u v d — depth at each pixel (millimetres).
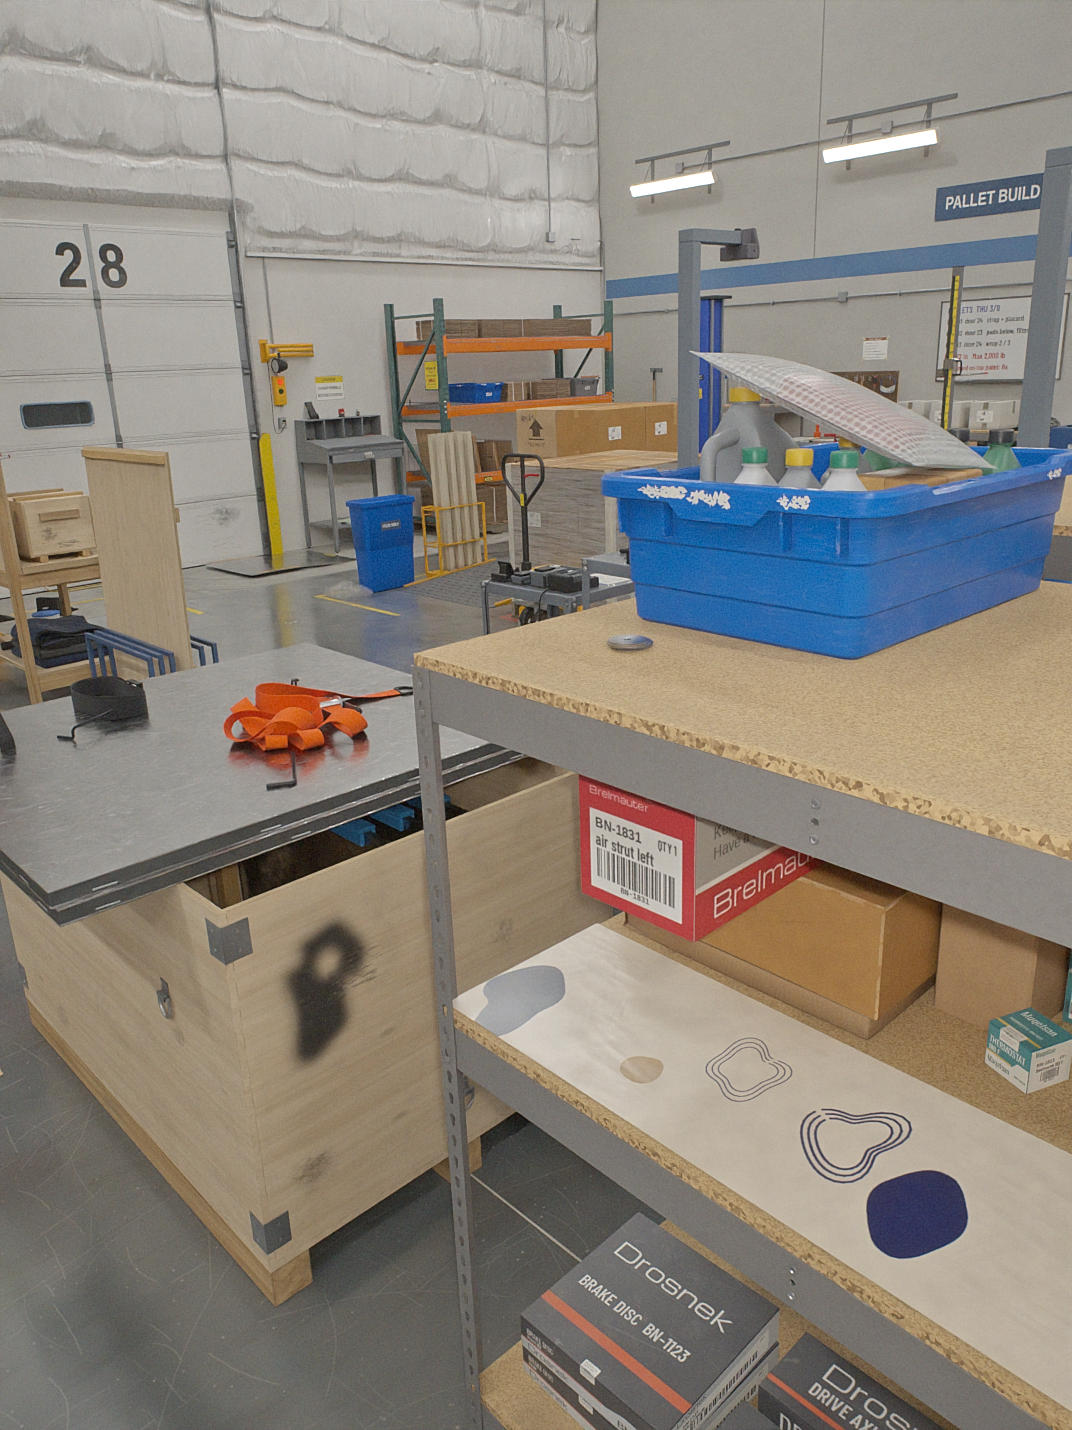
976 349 10282
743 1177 1196
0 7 8283
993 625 1396
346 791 2223
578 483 7080
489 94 11598
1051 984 1420
